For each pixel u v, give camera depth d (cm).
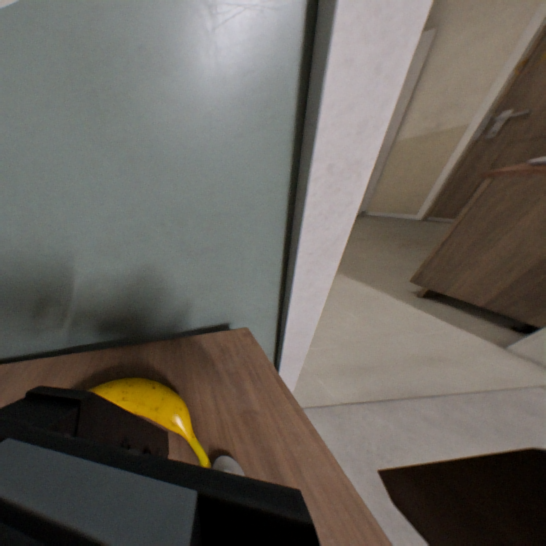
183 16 9.2
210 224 16.7
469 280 74.9
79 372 22.7
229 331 23.1
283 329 27.6
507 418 50.8
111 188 14.4
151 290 22.2
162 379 19.2
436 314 83.6
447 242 77.2
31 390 5.7
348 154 12.3
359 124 11.2
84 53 9.8
